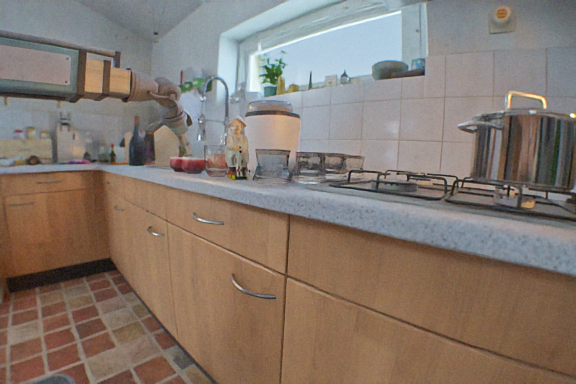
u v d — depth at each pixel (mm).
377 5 1018
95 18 1870
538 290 244
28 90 352
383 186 492
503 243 247
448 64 732
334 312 459
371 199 421
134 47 2201
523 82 593
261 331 614
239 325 677
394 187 481
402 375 374
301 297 511
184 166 808
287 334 551
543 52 538
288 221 519
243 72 1687
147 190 1044
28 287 1444
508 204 350
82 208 1657
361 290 417
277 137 742
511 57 602
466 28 677
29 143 1551
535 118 277
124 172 1163
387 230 344
